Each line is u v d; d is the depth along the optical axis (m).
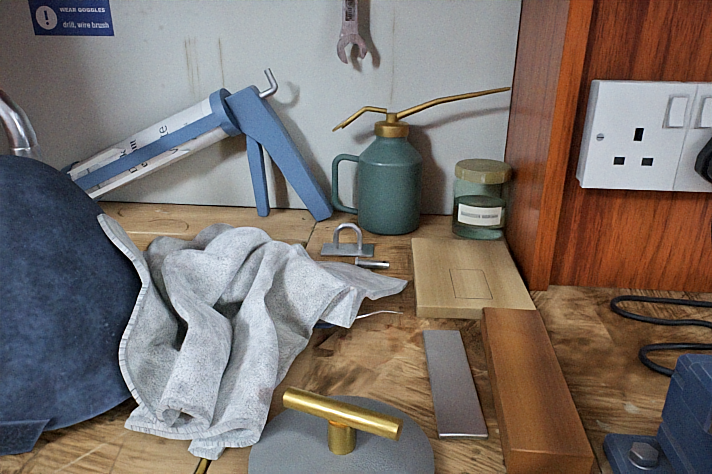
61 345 0.331
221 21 0.647
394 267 0.567
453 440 0.340
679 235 0.502
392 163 0.611
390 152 0.617
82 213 0.371
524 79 0.583
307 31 0.642
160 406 0.310
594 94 0.449
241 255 0.428
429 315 0.473
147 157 0.652
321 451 0.311
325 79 0.661
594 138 0.449
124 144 0.660
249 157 0.661
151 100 0.690
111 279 0.366
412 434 0.332
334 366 0.409
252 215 0.703
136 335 0.357
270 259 0.433
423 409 0.366
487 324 0.428
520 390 0.354
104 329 0.351
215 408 0.343
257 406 0.329
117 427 0.348
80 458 0.323
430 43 0.635
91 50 0.673
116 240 0.376
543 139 0.491
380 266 0.556
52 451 0.328
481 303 0.475
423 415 0.361
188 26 0.652
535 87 0.531
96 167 0.667
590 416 0.362
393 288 0.507
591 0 0.426
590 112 0.456
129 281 0.382
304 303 0.419
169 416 0.324
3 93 0.470
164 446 0.333
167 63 0.671
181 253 0.427
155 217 0.693
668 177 0.456
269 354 0.360
